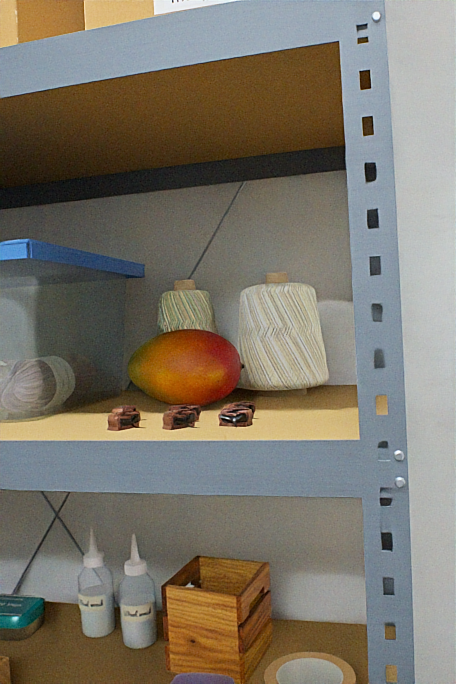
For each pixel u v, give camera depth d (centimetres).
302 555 99.7
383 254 49.5
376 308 93.3
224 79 66.2
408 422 94.8
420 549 95.0
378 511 50.3
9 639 95.1
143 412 74.4
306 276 98.0
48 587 111.9
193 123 80.1
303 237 97.9
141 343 105.5
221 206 101.1
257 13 51.6
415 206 93.4
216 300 101.9
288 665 76.8
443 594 94.3
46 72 56.8
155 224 104.1
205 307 87.9
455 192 91.9
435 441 93.9
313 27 50.5
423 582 95.0
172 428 60.0
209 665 82.3
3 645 93.8
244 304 83.8
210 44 52.7
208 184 99.1
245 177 97.5
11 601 100.2
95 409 79.7
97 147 88.2
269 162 96.4
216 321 102.0
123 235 105.7
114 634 96.1
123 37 54.7
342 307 96.8
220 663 81.7
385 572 50.3
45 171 99.4
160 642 92.9
